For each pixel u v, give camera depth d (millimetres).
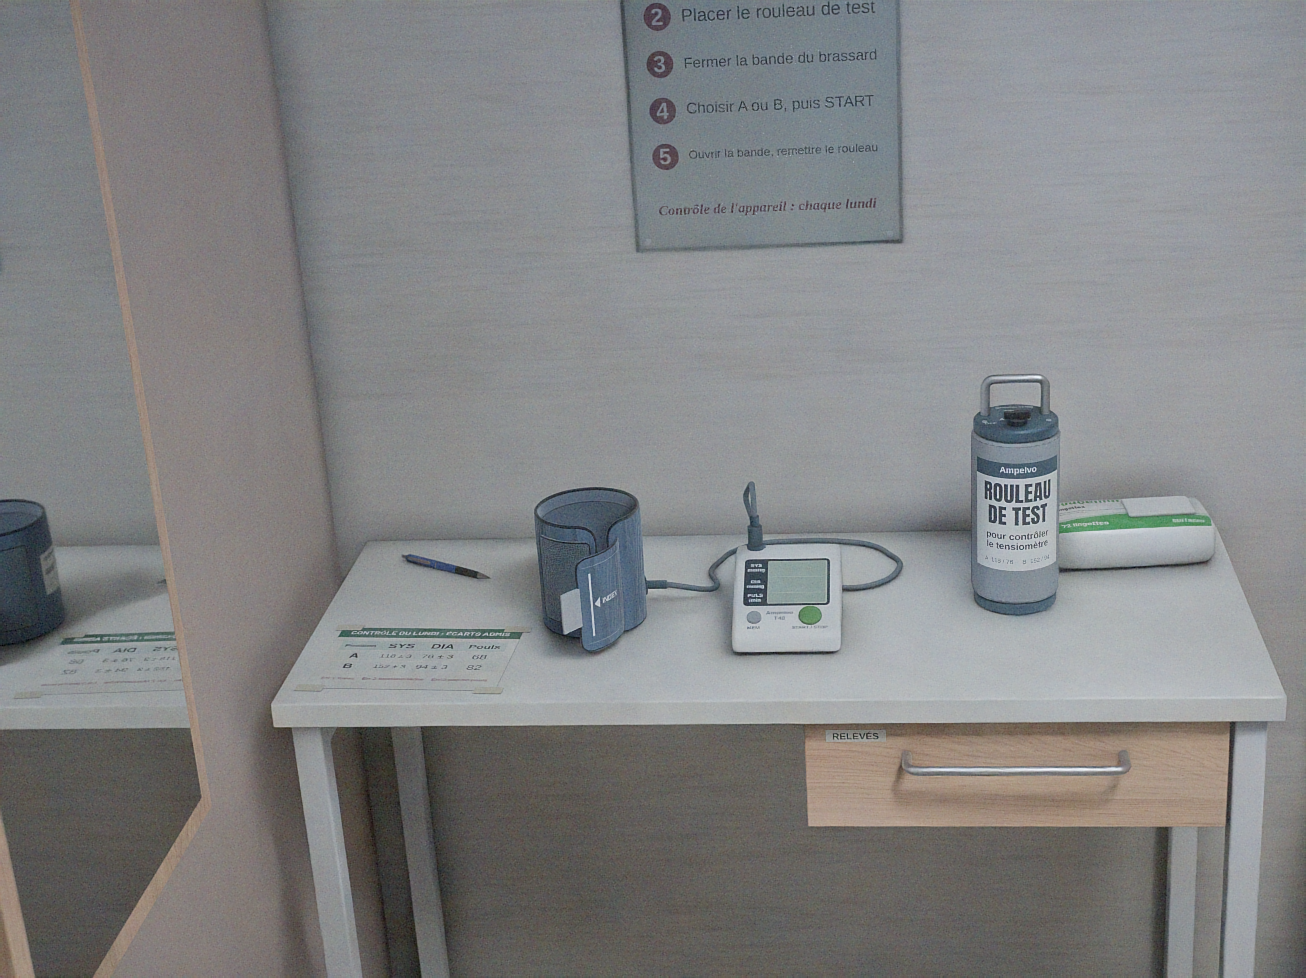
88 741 1685
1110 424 2354
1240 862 2071
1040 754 2052
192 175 2016
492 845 2657
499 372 2407
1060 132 2234
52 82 1640
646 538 2457
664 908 2666
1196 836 2488
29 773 1569
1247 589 2414
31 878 1569
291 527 2325
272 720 2239
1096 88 2212
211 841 2032
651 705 2056
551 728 2582
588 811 2622
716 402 2393
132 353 1802
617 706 2061
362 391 2434
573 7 2236
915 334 2337
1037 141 2240
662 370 2385
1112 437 2360
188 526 1983
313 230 2364
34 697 1581
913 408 2371
